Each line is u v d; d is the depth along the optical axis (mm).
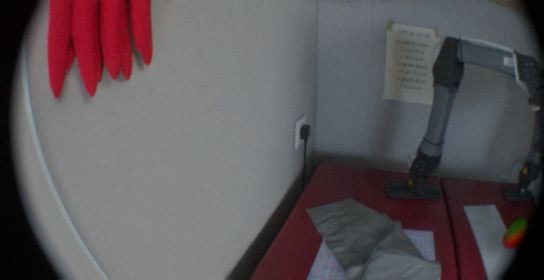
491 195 572
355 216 595
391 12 734
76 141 161
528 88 285
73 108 156
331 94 915
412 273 377
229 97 401
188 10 277
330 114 941
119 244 206
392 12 732
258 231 582
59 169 142
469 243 420
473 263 355
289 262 464
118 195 211
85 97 168
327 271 434
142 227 243
